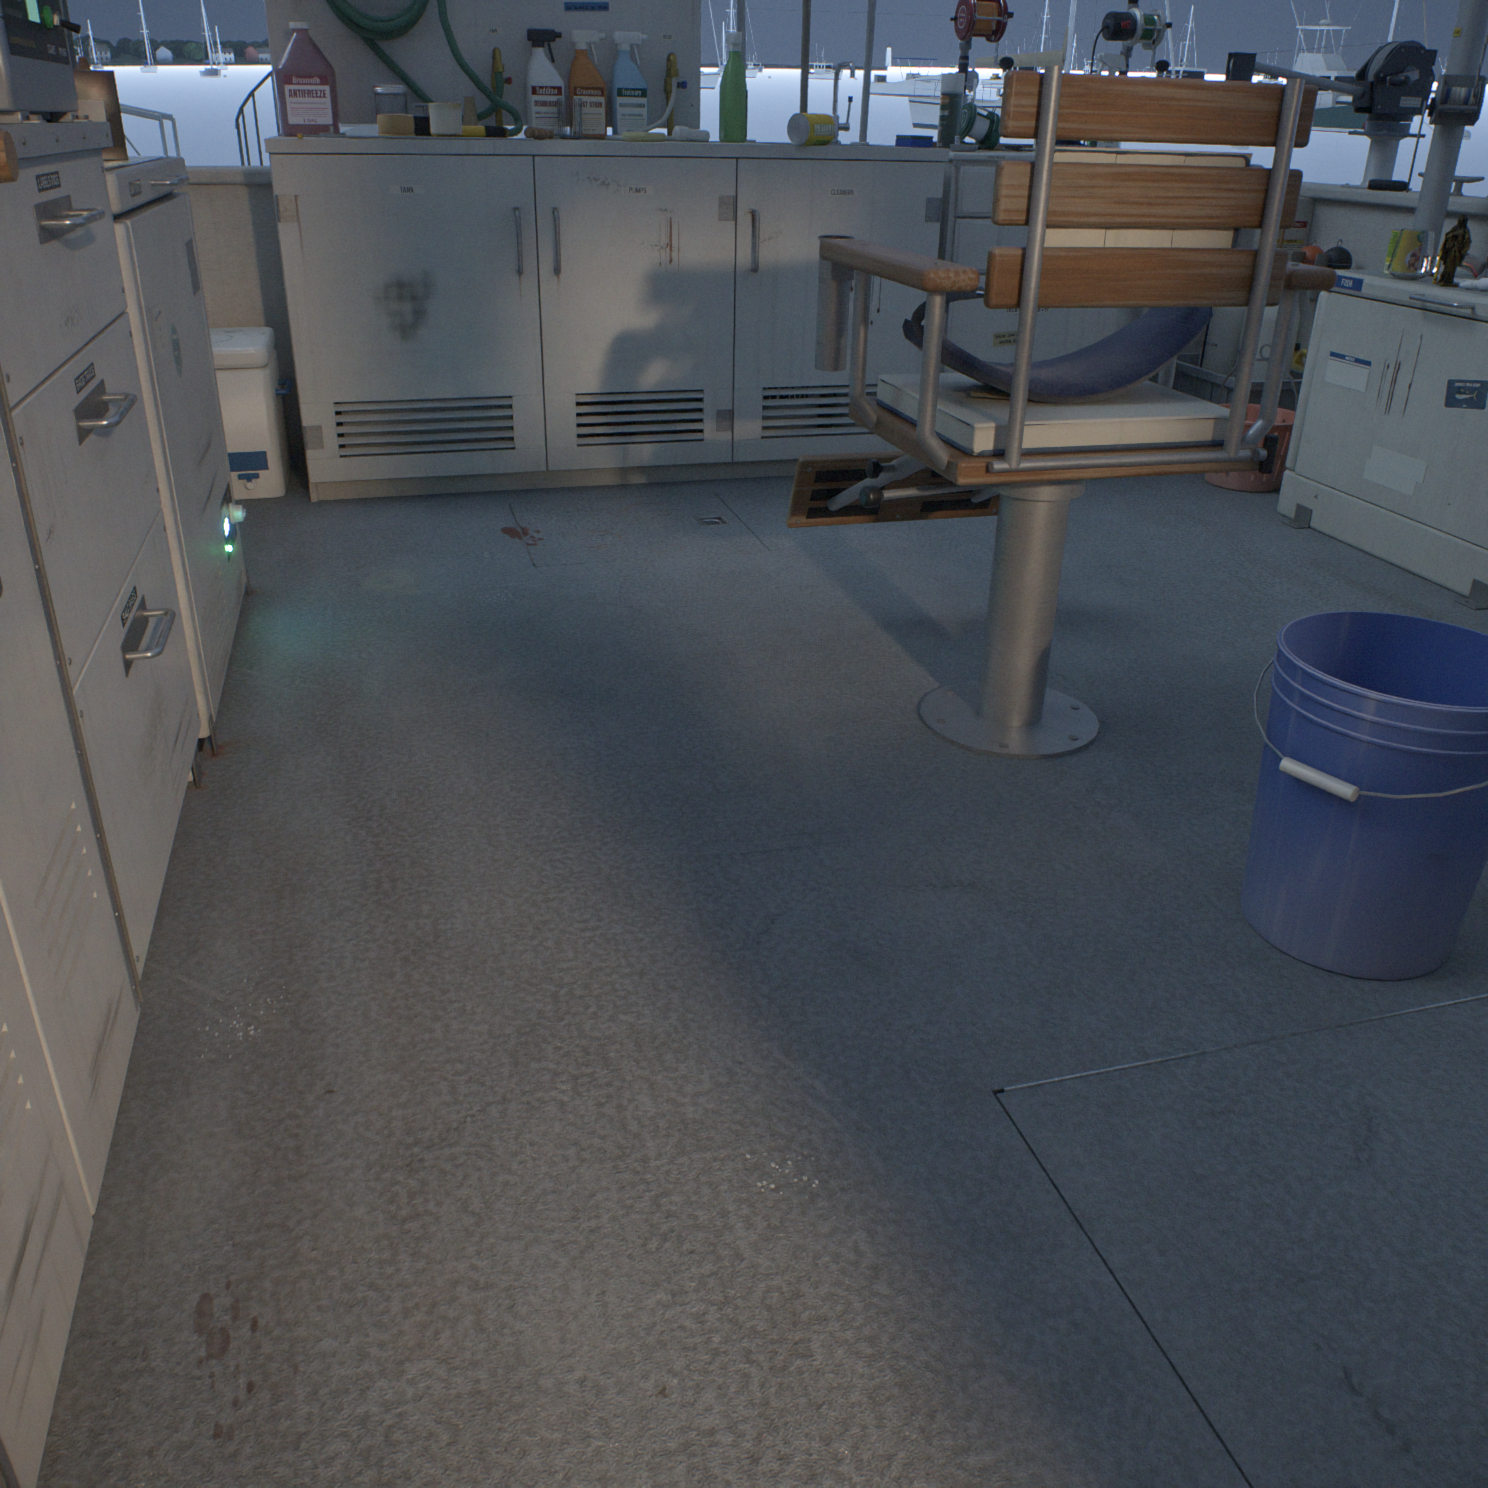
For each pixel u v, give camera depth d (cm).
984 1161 124.0
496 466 334.8
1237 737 212.1
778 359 343.0
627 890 166.3
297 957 151.4
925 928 159.9
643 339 331.1
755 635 249.1
